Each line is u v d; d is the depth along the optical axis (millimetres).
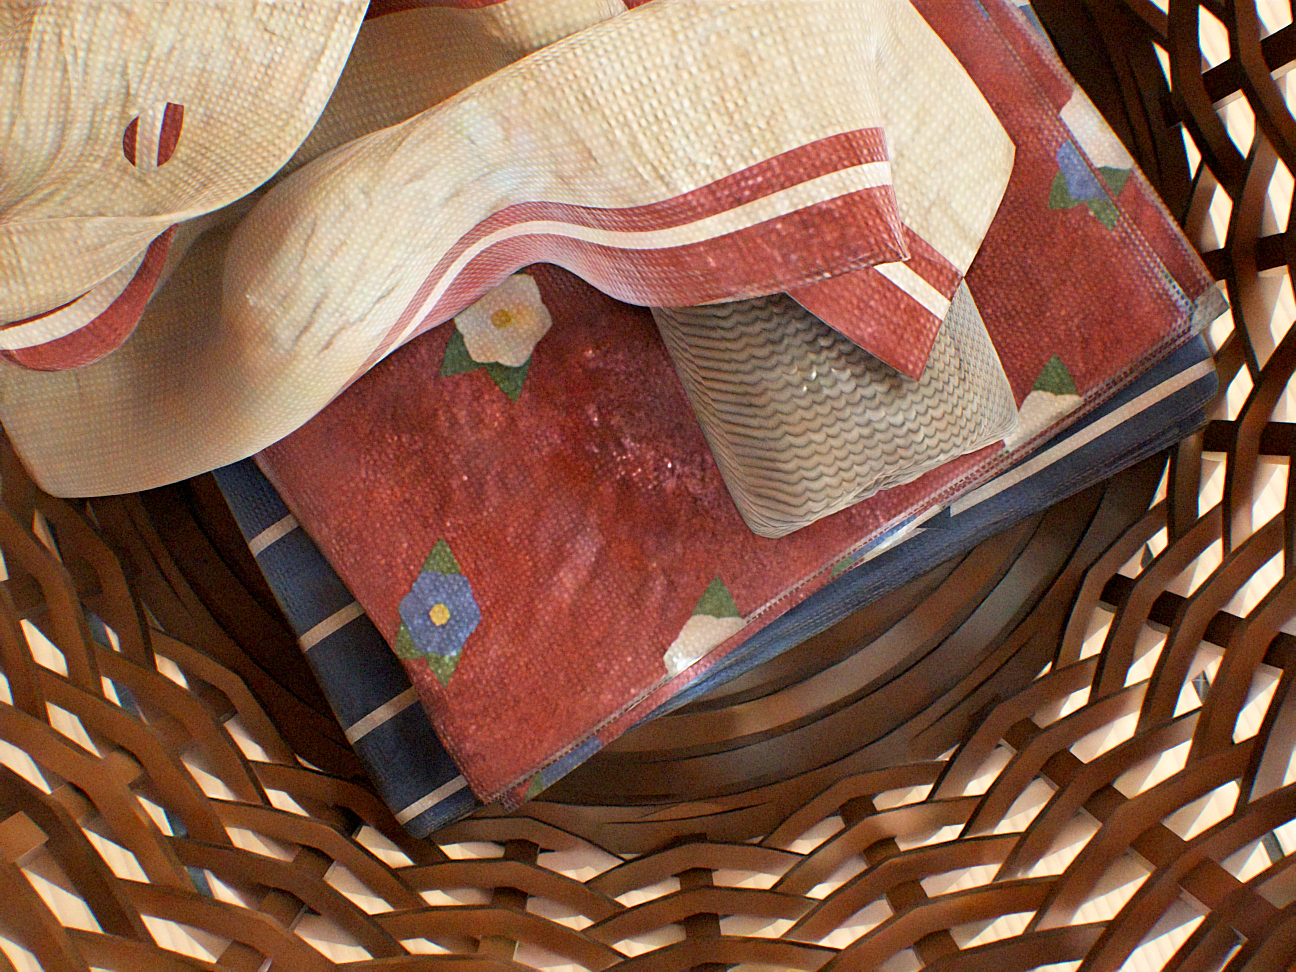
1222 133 402
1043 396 366
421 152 287
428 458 367
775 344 306
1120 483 414
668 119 272
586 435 367
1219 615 370
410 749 372
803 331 306
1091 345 367
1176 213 417
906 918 349
